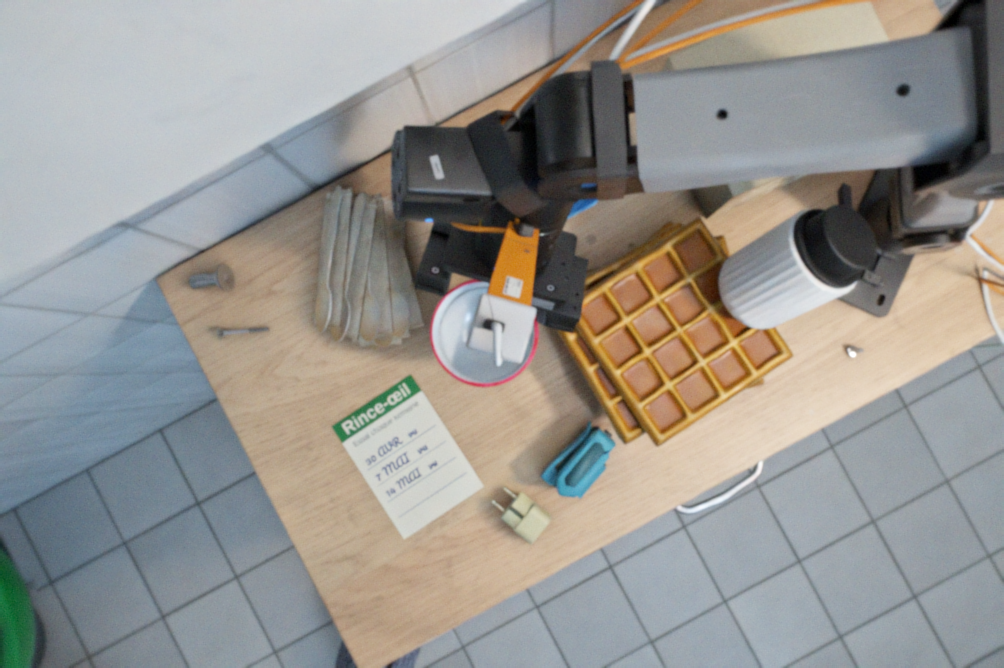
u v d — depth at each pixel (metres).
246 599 1.697
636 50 0.386
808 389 0.781
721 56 0.683
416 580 0.780
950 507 1.682
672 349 0.698
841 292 0.590
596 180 0.408
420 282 0.572
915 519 1.683
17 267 0.300
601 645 1.682
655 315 0.700
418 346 0.788
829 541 1.683
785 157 0.383
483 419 0.785
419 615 0.778
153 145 0.266
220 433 1.710
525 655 1.684
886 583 1.679
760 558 1.684
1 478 1.352
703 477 0.779
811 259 0.578
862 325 0.783
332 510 0.783
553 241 0.532
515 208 0.468
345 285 0.755
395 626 0.778
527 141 0.464
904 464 1.687
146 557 1.702
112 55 0.210
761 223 0.788
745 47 0.683
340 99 0.305
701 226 0.695
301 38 0.250
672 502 0.779
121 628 1.698
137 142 0.259
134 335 0.965
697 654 1.678
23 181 0.246
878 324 0.782
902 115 0.365
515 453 0.783
